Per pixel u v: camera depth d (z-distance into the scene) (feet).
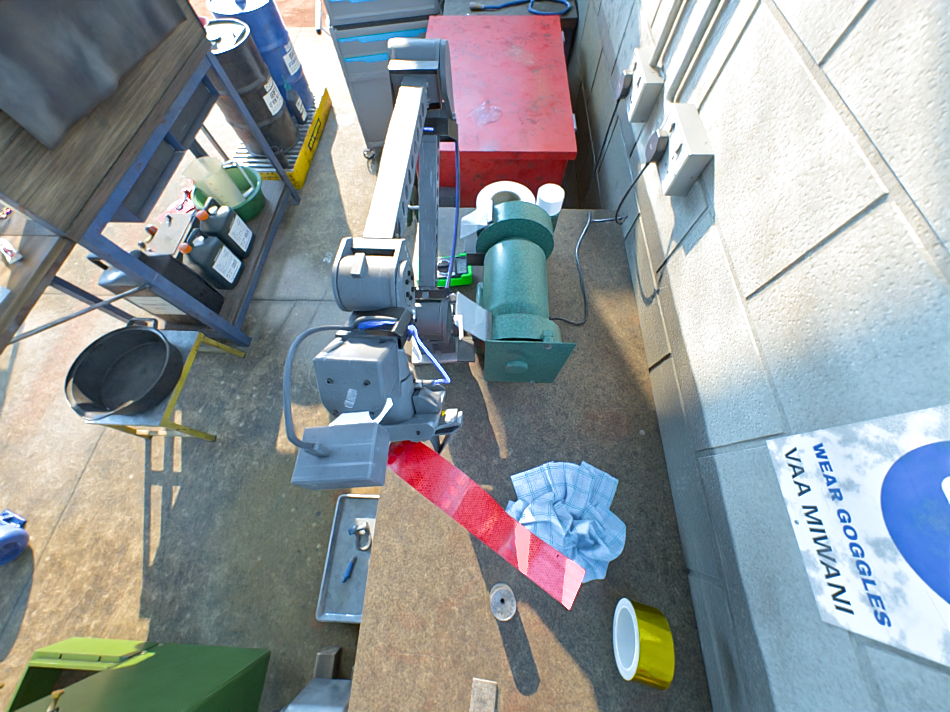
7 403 5.638
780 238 1.438
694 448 1.990
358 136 8.374
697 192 2.019
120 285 4.581
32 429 5.446
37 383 5.779
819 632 1.222
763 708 1.451
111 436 5.374
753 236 1.584
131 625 4.348
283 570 4.569
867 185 1.112
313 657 4.179
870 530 1.065
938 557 0.906
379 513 2.172
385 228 1.158
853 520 1.114
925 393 0.949
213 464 5.164
